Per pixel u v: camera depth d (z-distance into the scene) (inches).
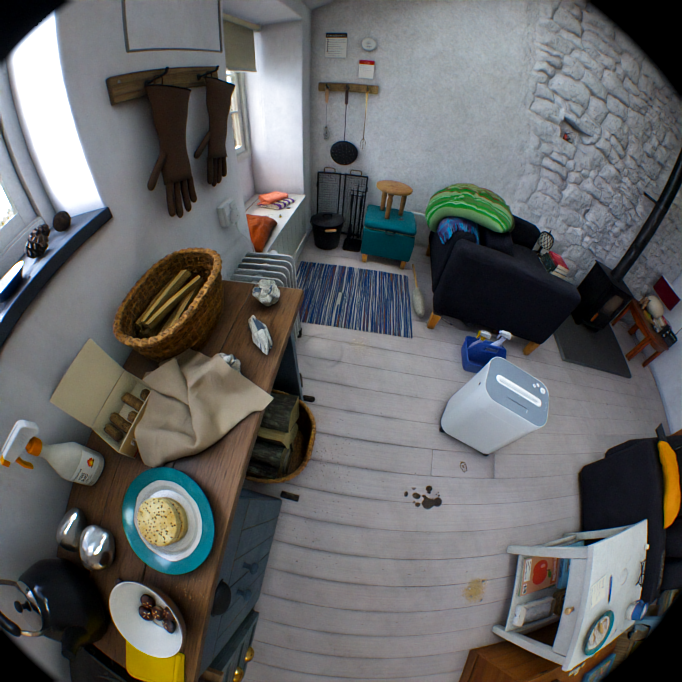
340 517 38.65
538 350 60.85
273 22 26.28
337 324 63.25
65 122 6.74
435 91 41.92
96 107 7.99
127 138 12.68
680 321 37.74
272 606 27.93
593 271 56.30
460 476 42.37
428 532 36.39
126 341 15.02
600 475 30.58
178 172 18.26
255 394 18.66
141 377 19.02
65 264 11.78
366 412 50.61
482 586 28.16
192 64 13.76
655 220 25.83
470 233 46.55
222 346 21.34
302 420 43.93
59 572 5.79
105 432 15.27
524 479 40.42
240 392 18.57
